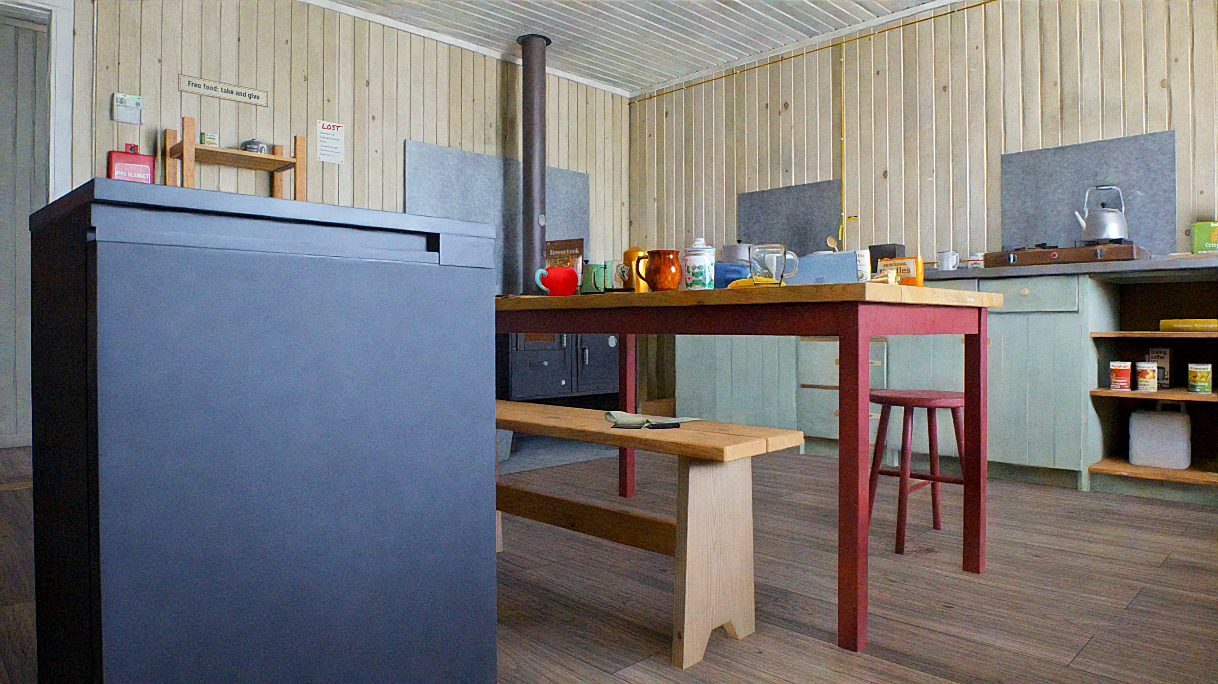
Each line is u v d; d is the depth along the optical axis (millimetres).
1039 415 3053
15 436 4063
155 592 889
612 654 1506
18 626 1610
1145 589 1835
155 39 3353
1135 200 3283
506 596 1834
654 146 5331
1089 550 2168
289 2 3784
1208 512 2584
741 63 4780
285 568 1005
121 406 864
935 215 3934
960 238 3836
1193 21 3123
